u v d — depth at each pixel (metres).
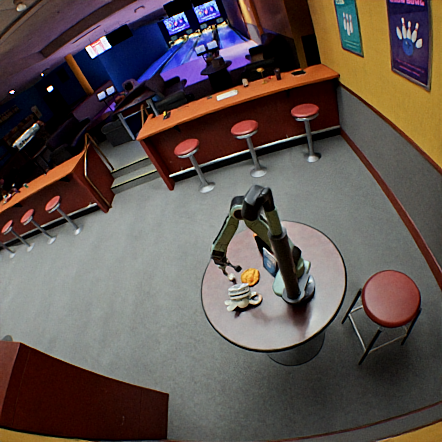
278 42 5.248
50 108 11.510
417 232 1.964
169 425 1.737
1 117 8.282
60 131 6.639
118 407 1.354
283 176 3.338
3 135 8.463
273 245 0.697
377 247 2.181
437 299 1.625
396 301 1.161
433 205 1.612
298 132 3.544
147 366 2.194
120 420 1.316
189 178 4.107
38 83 10.370
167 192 4.064
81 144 7.269
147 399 1.656
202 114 3.113
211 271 1.397
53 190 4.180
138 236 3.578
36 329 3.033
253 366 1.901
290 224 1.419
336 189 2.853
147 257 3.220
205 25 21.683
